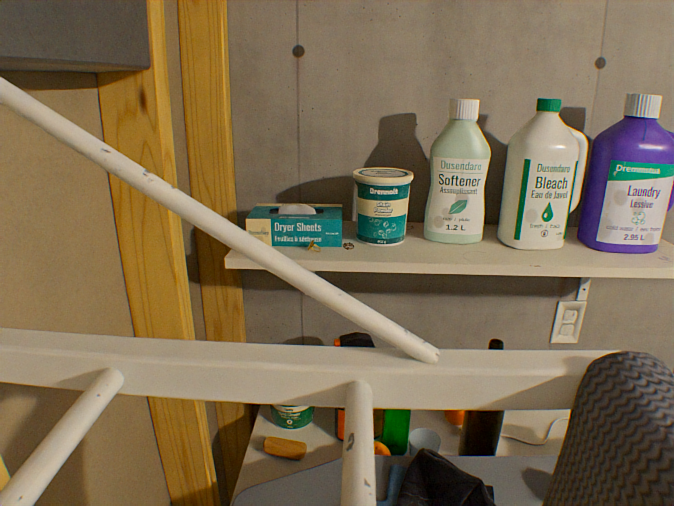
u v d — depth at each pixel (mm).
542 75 845
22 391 431
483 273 735
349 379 200
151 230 623
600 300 1007
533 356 207
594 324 1029
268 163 929
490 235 878
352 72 860
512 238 798
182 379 204
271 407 1022
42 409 462
